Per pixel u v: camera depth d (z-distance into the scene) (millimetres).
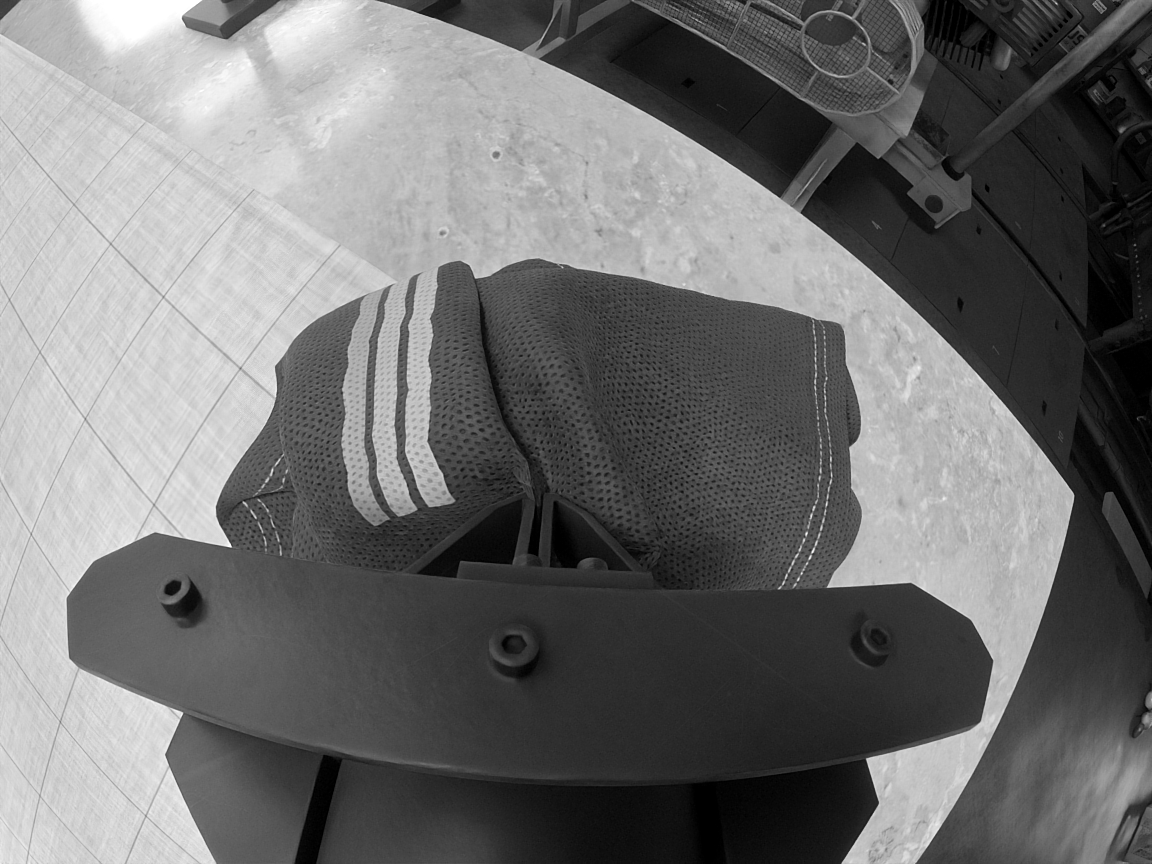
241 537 149
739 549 154
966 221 1304
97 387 153
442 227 180
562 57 1121
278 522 153
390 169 183
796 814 53
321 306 169
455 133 189
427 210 181
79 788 118
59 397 149
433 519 120
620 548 98
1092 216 1486
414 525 122
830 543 158
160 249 165
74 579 138
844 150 880
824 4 543
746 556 155
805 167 997
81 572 139
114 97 178
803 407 167
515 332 133
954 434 190
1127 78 1550
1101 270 1630
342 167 181
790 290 192
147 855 118
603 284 160
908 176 1103
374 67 193
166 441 154
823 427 167
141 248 164
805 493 158
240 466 143
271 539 152
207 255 167
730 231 193
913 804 158
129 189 168
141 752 129
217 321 163
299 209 176
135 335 158
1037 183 1463
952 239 1273
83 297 157
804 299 192
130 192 168
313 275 170
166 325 161
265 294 167
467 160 187
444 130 189
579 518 106
